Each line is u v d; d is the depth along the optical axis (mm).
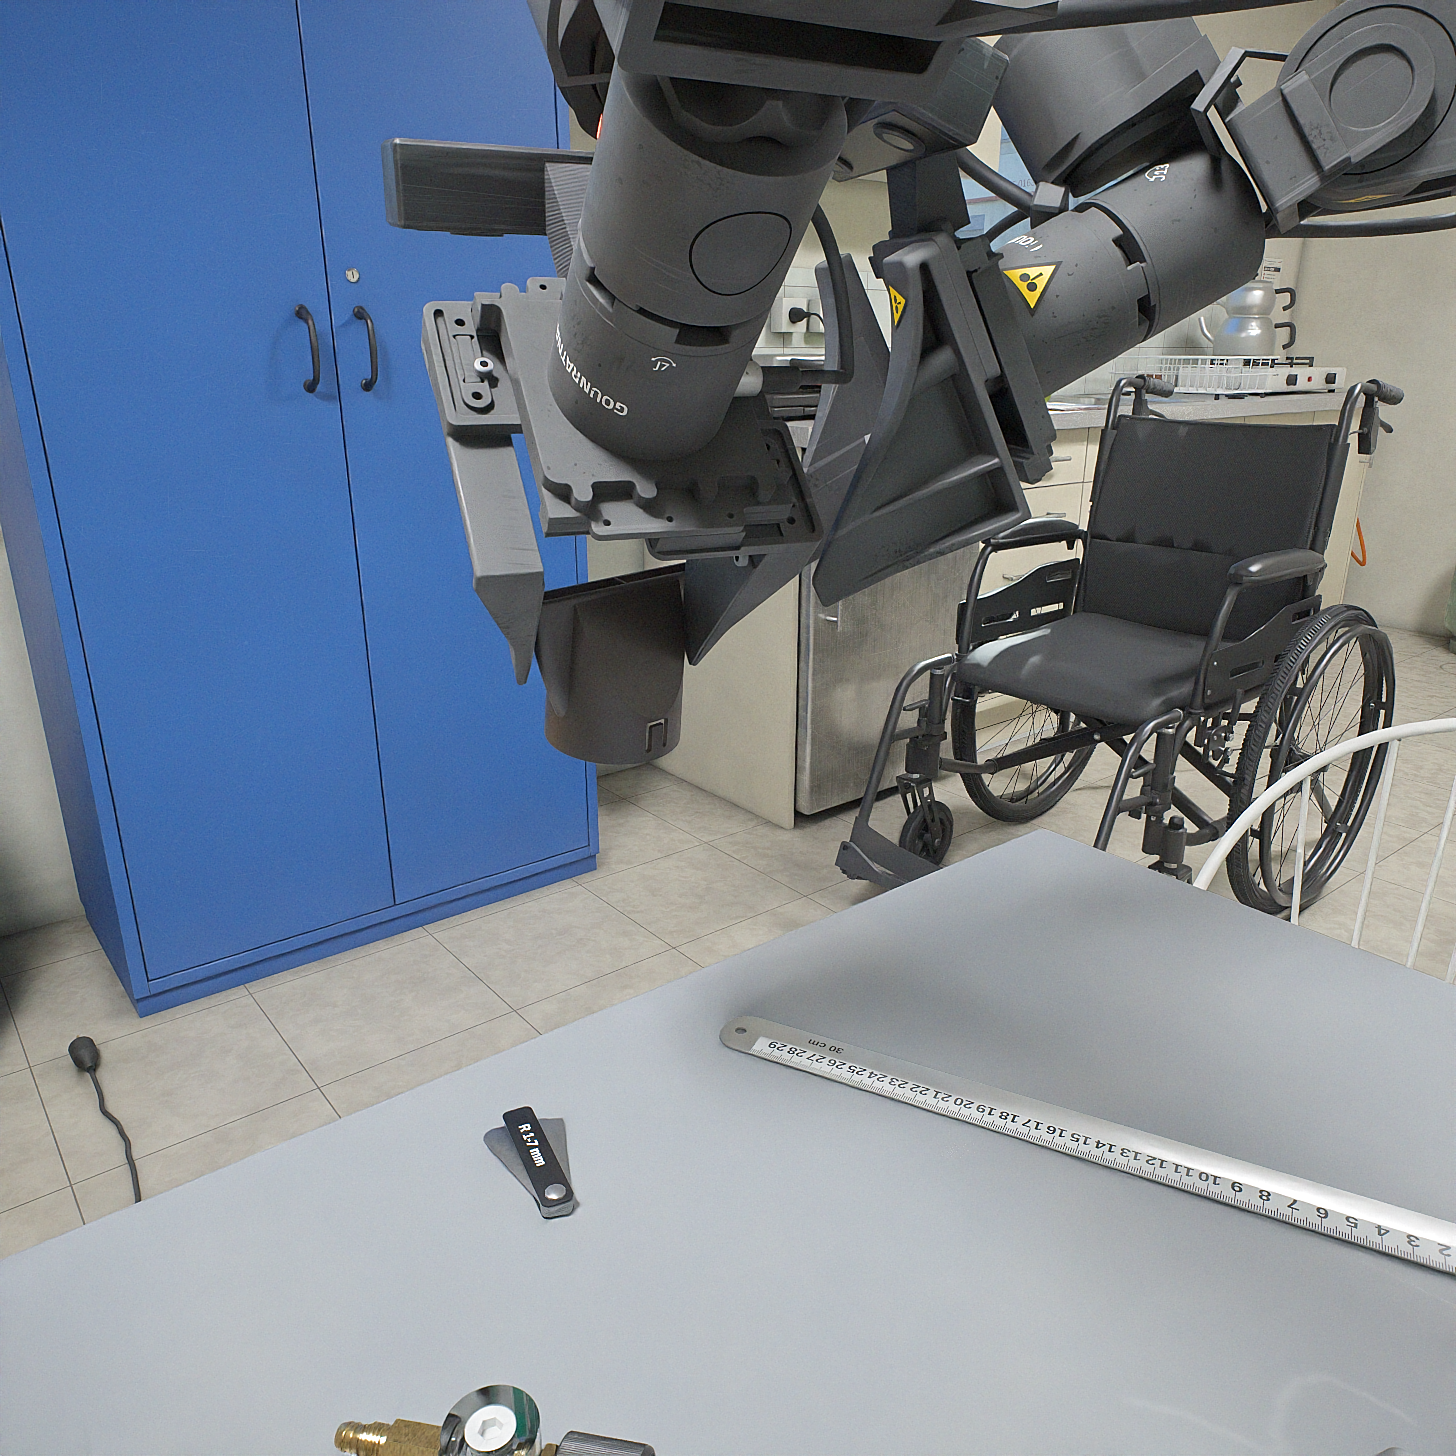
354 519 1858
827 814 2662
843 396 444
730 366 315
